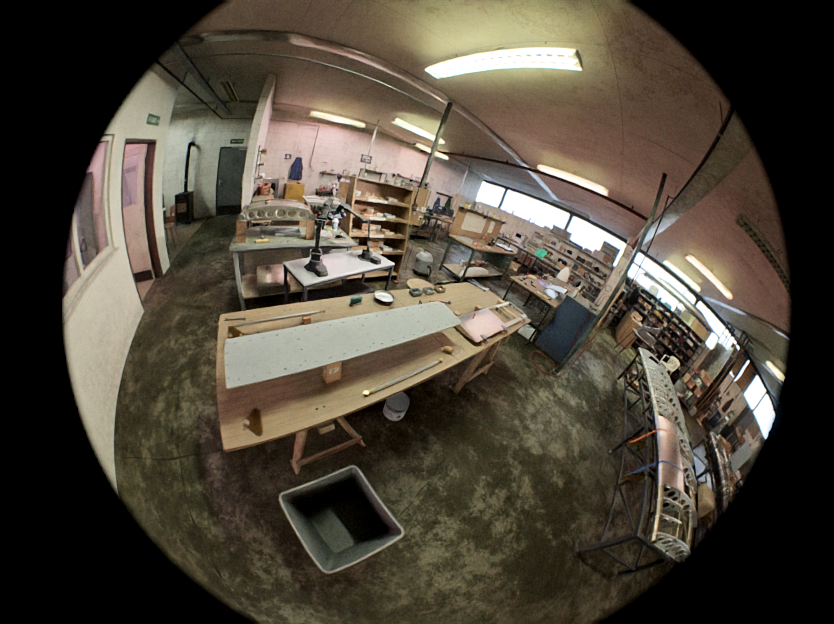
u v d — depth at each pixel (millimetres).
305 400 685
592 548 477
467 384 2071
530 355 2846
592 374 2894
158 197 1048
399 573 521
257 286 1842
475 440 1524
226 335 705
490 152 4543
